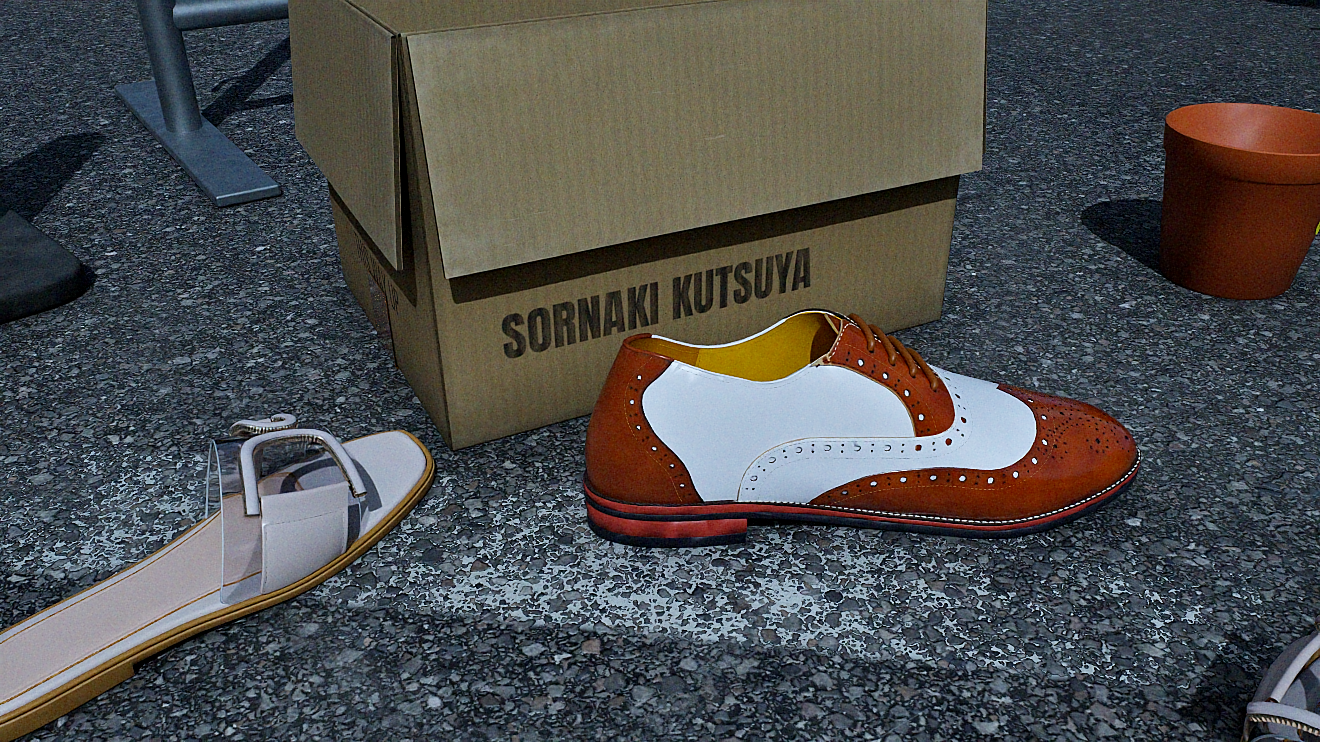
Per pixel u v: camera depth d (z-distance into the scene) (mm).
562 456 627
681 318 666
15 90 1382
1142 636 492
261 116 1263
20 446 643
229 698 465
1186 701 457
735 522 546
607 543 556
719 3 581
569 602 516
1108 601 513
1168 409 665
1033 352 732
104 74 1451
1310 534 555
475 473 613
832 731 445
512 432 645
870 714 453
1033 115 1230
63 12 1842
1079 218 948
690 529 545
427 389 646
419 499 587
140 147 1162
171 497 596
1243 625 497
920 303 757
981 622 501
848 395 522
